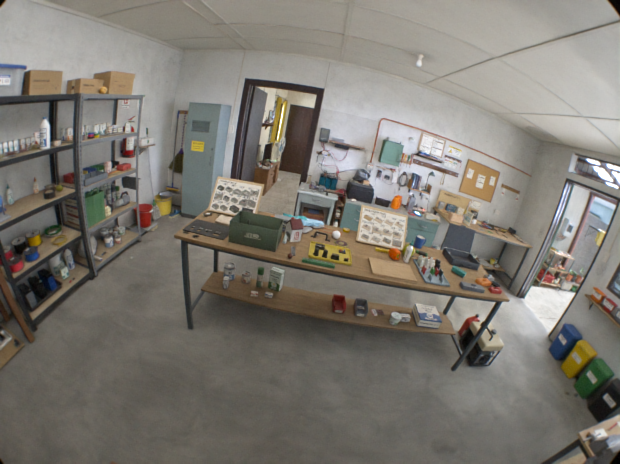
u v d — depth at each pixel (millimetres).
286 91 6793
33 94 958
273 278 2226
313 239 1828
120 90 1858
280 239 1713
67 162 1738
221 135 3359
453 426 1332
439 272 1658
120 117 2343
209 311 2111
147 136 2972
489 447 1113
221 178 1981
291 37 2339
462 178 3511
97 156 2163
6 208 1055
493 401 1510
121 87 1854
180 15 1681
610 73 621
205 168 3397
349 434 1296
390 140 3297
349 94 3226
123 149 2481
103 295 1859
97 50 1566
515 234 3553
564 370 1711
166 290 2199
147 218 3130
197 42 2670
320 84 3203
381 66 2811
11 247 1202
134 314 1808
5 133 951
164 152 3582
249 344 1885
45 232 1561
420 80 2895
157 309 1949
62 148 1331
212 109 3066
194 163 3378
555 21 592
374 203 3486
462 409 1470
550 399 1412
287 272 2941
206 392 1398
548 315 2834
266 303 2085
